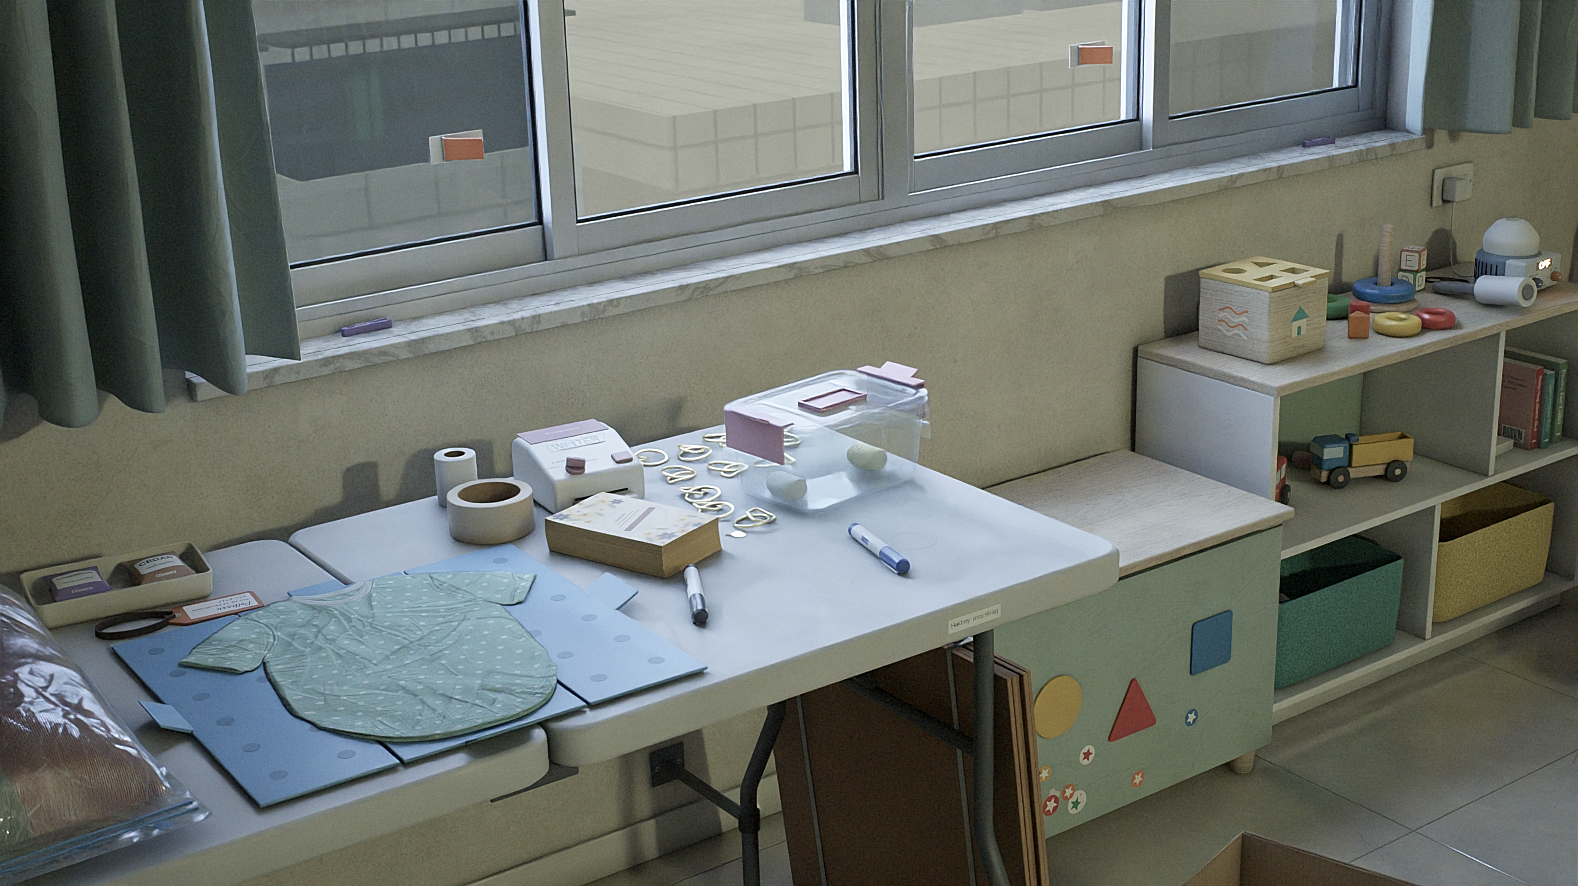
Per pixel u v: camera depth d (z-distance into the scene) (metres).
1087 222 3.446
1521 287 3.655
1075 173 3.499
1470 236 4.072
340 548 2.469
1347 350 3.502
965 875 2.699
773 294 3.101
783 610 2.251
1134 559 3.092
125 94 2.275
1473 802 3.306
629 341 2.972
